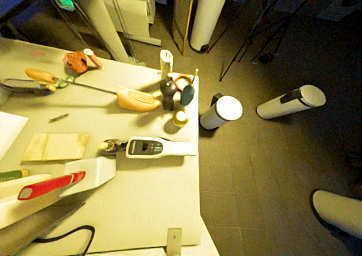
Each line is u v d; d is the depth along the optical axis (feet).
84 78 1.090
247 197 3.299
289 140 4.178
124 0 2.560
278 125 4.332
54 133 0.899
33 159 0.776
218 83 4.604
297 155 4.019
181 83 1.264
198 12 3.900
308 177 3.807
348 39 7.009
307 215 3.412
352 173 4.104
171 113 1.117
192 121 1.124
